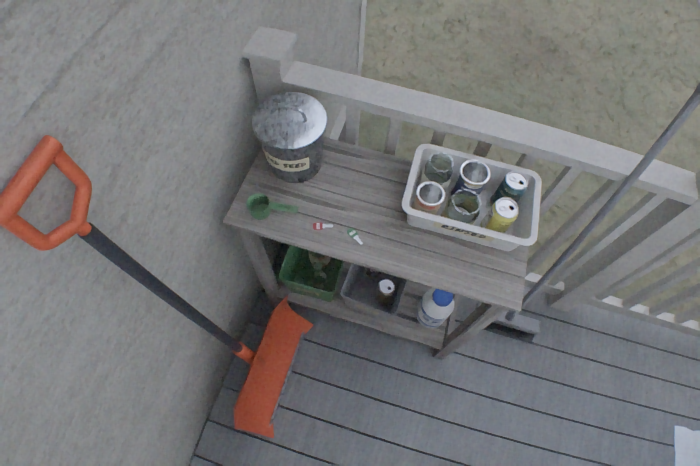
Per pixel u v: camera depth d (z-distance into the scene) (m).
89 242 0.623
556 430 1.560
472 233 1.015
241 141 1.172
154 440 1.125
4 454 0.572
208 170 1.044
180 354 1.176
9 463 0.583
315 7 1.439
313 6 1.420
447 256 1.049
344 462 1.489
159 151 0.814
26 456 0.632
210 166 1.049
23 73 0.466
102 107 0.620
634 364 1.687
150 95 0.734
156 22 0.682
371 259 1.036
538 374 1.660
